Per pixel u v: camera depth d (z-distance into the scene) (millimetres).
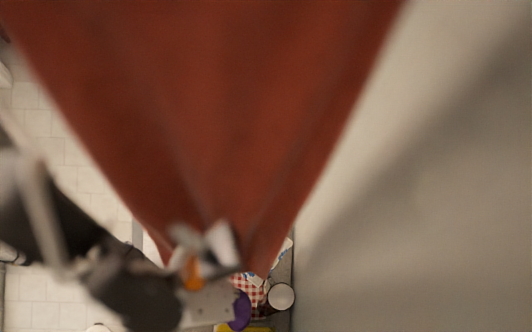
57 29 74
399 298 208
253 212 179
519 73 125
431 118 180
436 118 176
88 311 1451
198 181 143
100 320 1451
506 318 128
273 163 125
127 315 109
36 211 84
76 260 104
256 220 205
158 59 80
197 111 94
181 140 115
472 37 151
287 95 90
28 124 1451
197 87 84
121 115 105
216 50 72
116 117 105
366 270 259
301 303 486
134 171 135
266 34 72
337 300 326
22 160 82
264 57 79
